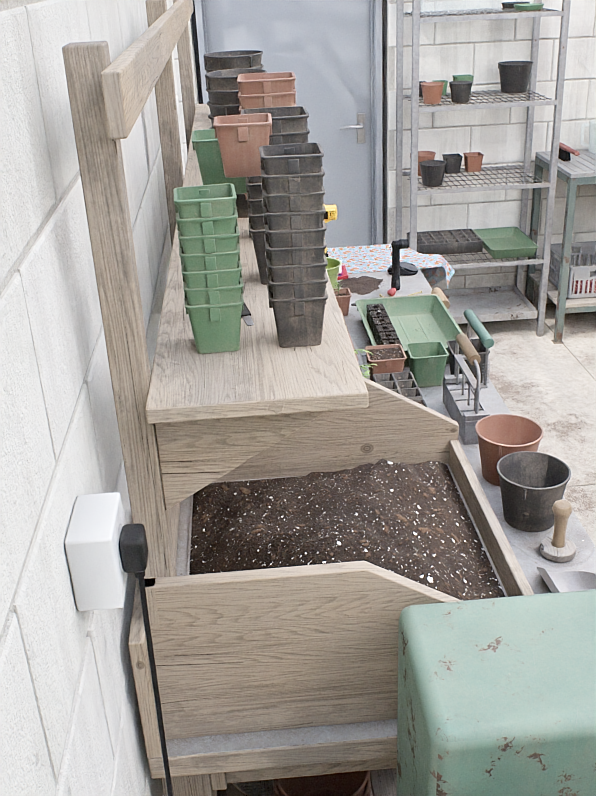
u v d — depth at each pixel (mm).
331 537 1386
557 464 1613
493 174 4447
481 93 4325
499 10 4035
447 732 881
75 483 915
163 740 1009
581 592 1059
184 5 2176
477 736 878
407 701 1027
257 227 1233
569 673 941
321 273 1028
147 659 1108
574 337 4554
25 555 704
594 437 3632
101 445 1085
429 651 981
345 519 1460
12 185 744
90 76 841
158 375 1019
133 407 999
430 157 4397
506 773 897
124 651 1138
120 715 1073
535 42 4308
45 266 850
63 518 847
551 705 902
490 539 1516
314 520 1465
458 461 1716
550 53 4395
